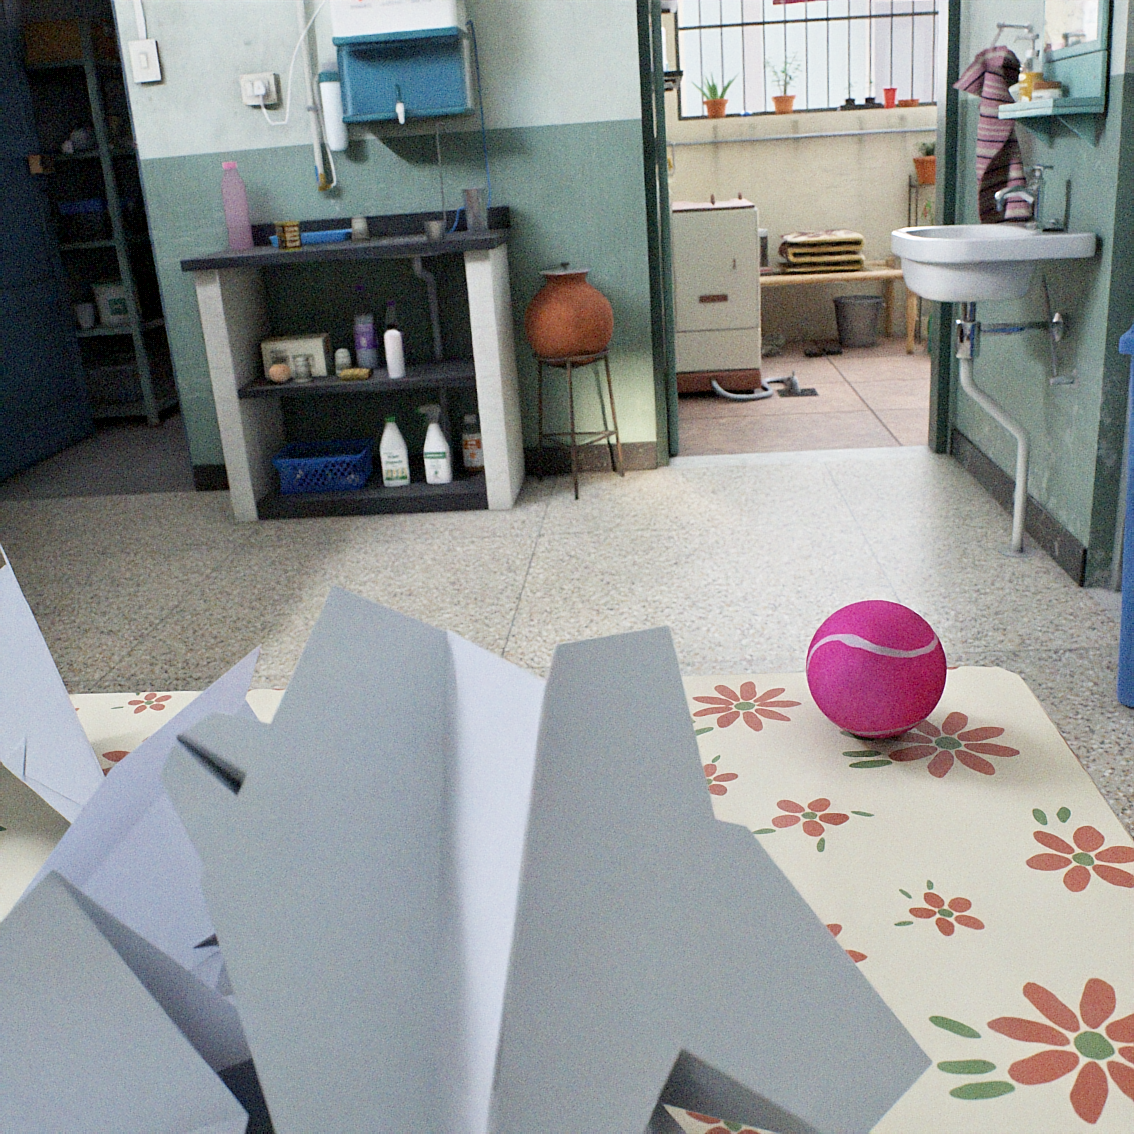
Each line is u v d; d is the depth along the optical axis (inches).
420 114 132.14
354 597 11.41
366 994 10.38
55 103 201.51
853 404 183.98
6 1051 10.63
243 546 133.95
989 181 117.30
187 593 119.77
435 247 128.73
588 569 118.56
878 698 20.30
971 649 94.01
